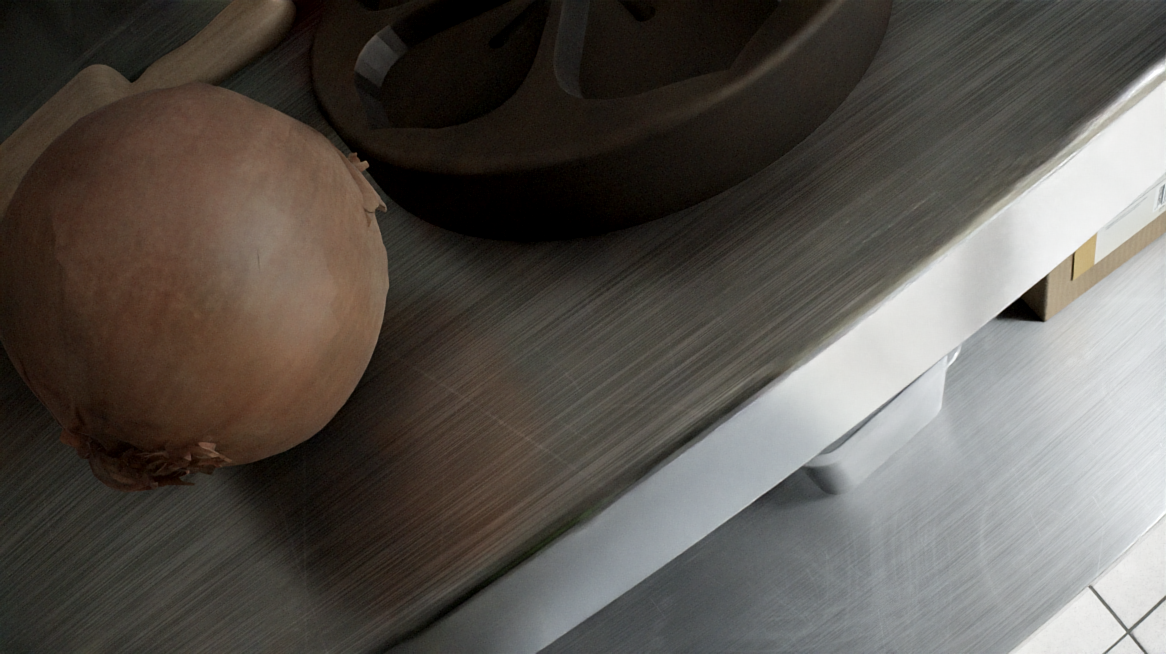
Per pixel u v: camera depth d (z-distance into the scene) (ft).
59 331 0.439
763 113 0.568
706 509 0.604
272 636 0.559
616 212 0.603
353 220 0.520
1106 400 2.577
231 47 0.772
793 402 0.566
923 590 2.517
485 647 0.587
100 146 0.450
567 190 0.585
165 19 1.028
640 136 0.551
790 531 2.738
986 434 2.668
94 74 0.738
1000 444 2.638
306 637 0.550
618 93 0.605
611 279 0.604
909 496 2.663
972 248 0.554
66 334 0.439
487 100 0.645
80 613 0.622
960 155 0.562
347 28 0.712
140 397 0.453
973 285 0.586
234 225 0.455
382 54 0.700
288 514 0.600
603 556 0.579
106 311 0.434
